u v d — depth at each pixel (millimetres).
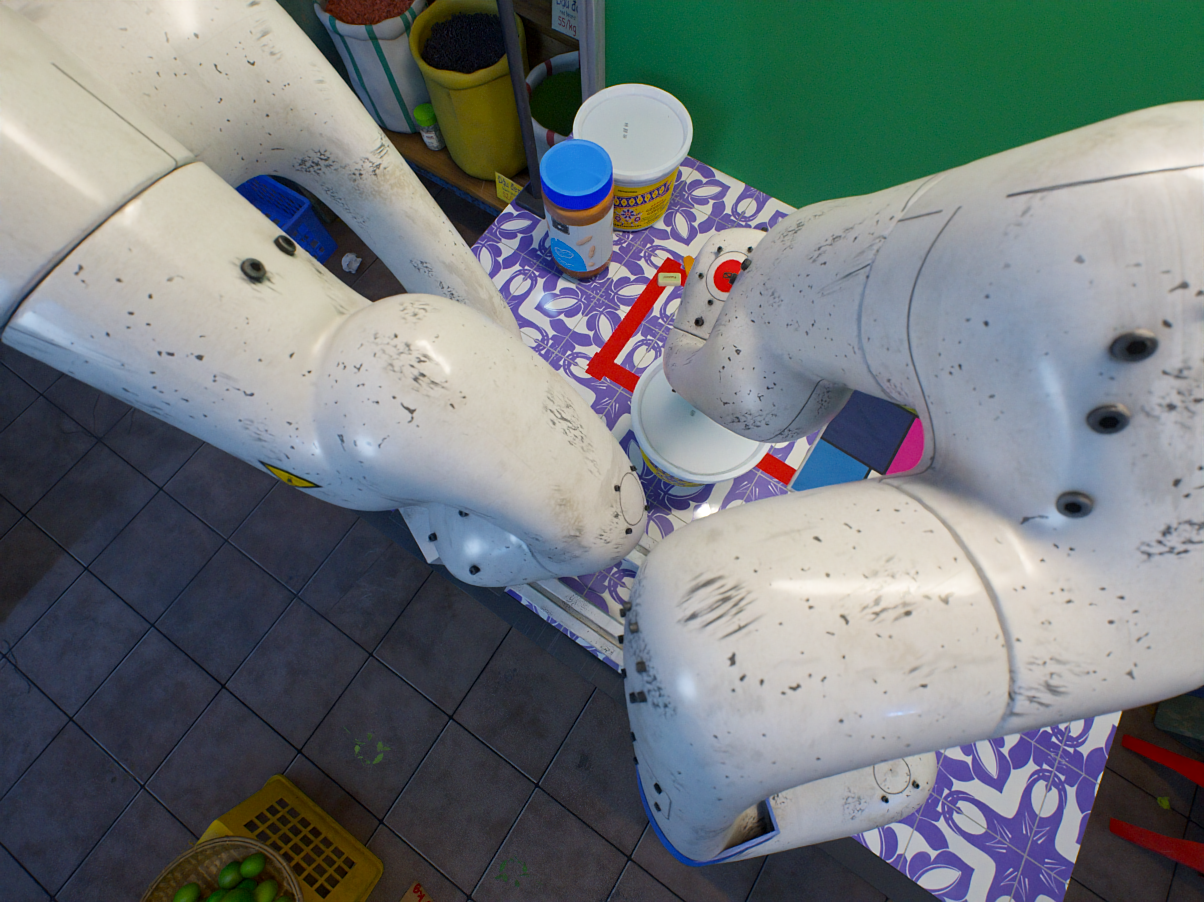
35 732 1239
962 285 107
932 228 119
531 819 1180
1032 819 515
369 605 1324
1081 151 94
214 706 1254
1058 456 102
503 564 227
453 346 147
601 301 700
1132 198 86
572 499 185
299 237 1512
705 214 743
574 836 1169
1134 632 103
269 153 209
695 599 115
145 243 118
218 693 1265
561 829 1173
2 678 1276
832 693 103
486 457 155
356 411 141
